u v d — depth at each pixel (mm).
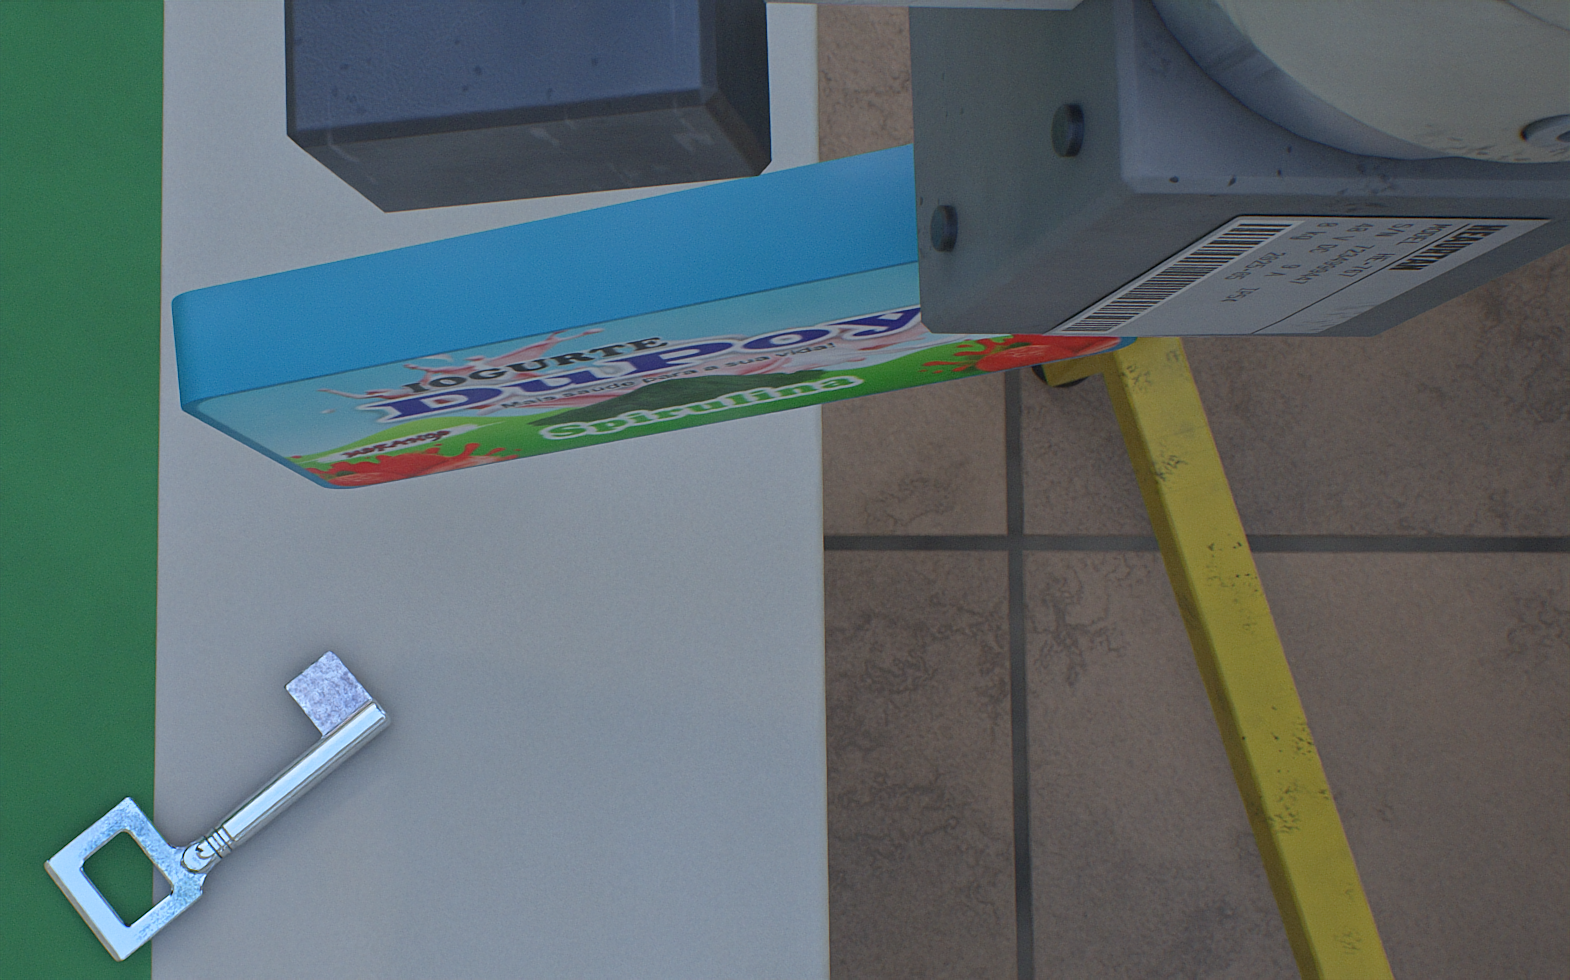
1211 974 1361
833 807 1367
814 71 635
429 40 322
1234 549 1247
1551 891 1367
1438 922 1365
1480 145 316
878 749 1370
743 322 500
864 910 1362
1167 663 1377
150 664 617
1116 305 397
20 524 620
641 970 612
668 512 623
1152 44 343
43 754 615
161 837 609
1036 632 1377
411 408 530
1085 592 1380
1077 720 1373
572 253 494
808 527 623
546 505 623
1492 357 1395
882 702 1373
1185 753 1372
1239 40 333
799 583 622
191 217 629
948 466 1386
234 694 617
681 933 613
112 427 623
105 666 617
